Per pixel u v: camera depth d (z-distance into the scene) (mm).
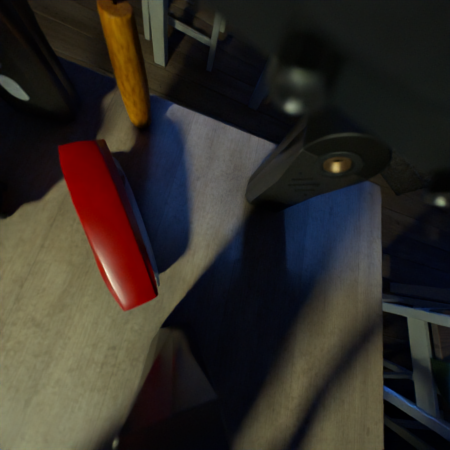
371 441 204
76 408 143
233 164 225
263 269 209
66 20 982
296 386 193
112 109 198
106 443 144
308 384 197
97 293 162
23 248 154
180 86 1093
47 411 139
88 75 198
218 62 1208
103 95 198
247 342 188
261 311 199
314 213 244
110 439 145
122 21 112
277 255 217
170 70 1097
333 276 233
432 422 608
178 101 1070
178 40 1155
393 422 848
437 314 636
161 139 206
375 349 228
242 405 176
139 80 148
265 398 182
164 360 109
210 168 216
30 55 123
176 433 63
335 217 253
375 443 204
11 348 140
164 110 214
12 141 167
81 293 159
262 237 216
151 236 183
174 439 62
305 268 224
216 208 208
